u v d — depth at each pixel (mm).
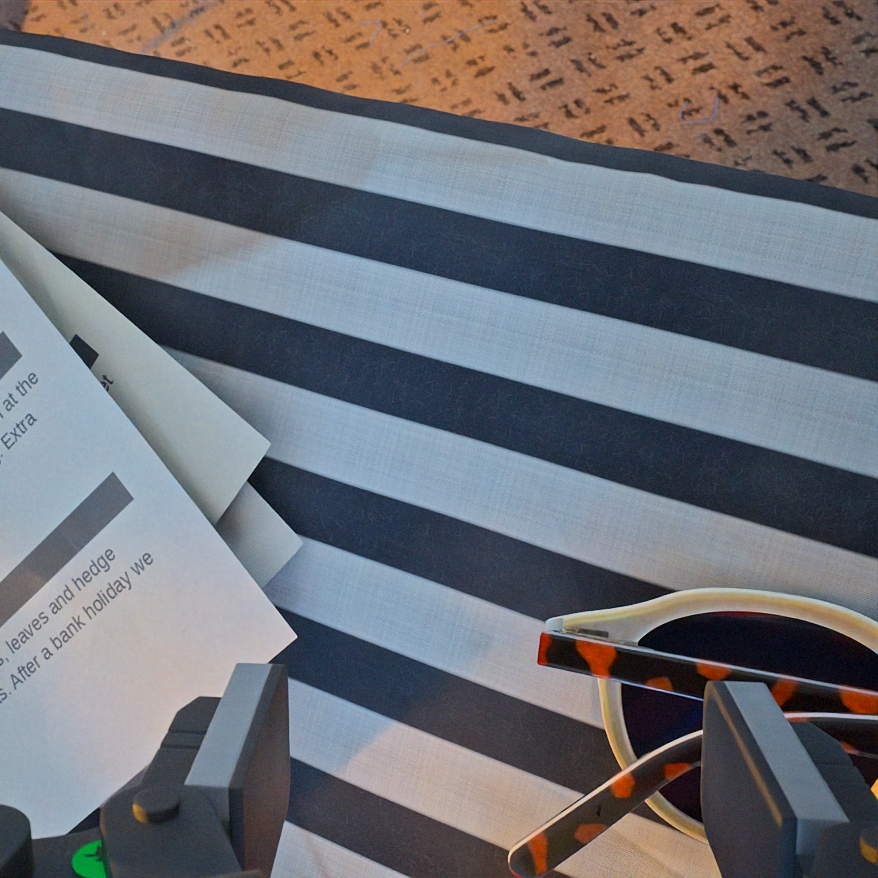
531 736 223
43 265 257
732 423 209
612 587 217
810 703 187
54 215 264
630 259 215
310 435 241
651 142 954
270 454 244
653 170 218
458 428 229
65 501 251
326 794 240
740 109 927
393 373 234
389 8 1039
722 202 211
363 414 236
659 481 214
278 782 158
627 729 209
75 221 262
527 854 192
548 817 222
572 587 220
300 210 241
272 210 243
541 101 988
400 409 233
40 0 1180
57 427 251
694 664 194
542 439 222
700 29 938
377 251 234
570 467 220
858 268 201
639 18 956
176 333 253
